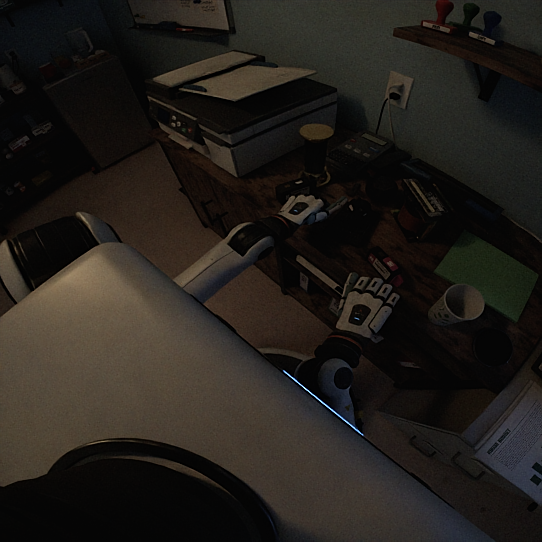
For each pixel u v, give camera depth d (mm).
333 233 669
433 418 646
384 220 701
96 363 109
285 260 1043
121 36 1401
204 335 115
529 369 516
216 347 112
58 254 200
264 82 640
